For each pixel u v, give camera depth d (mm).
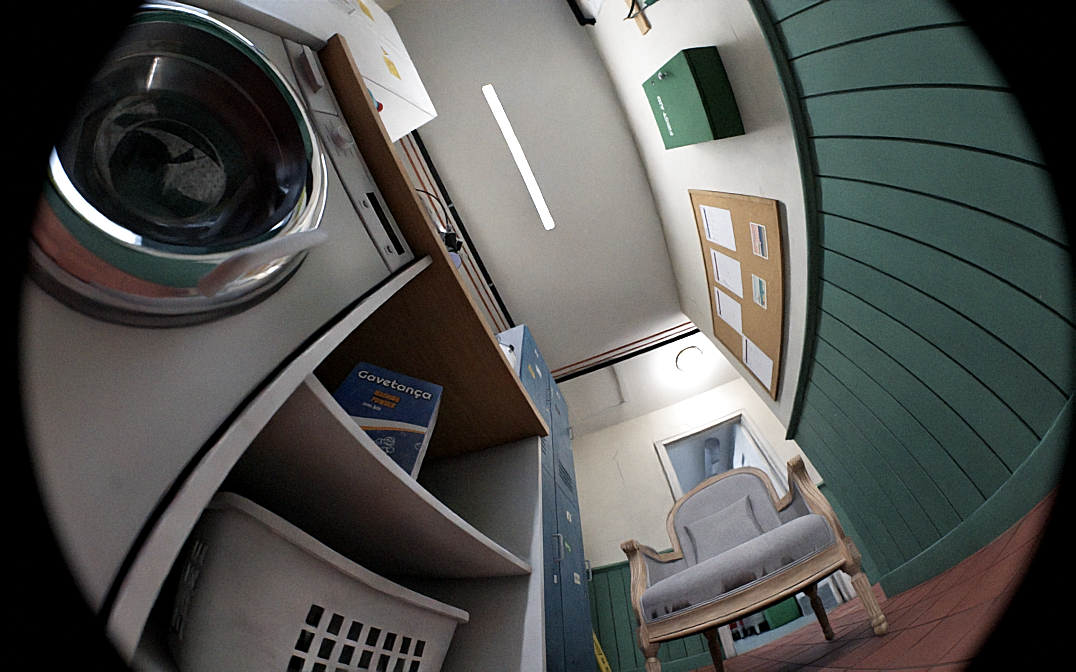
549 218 2087
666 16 686
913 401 420
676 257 2145
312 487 369
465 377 800
